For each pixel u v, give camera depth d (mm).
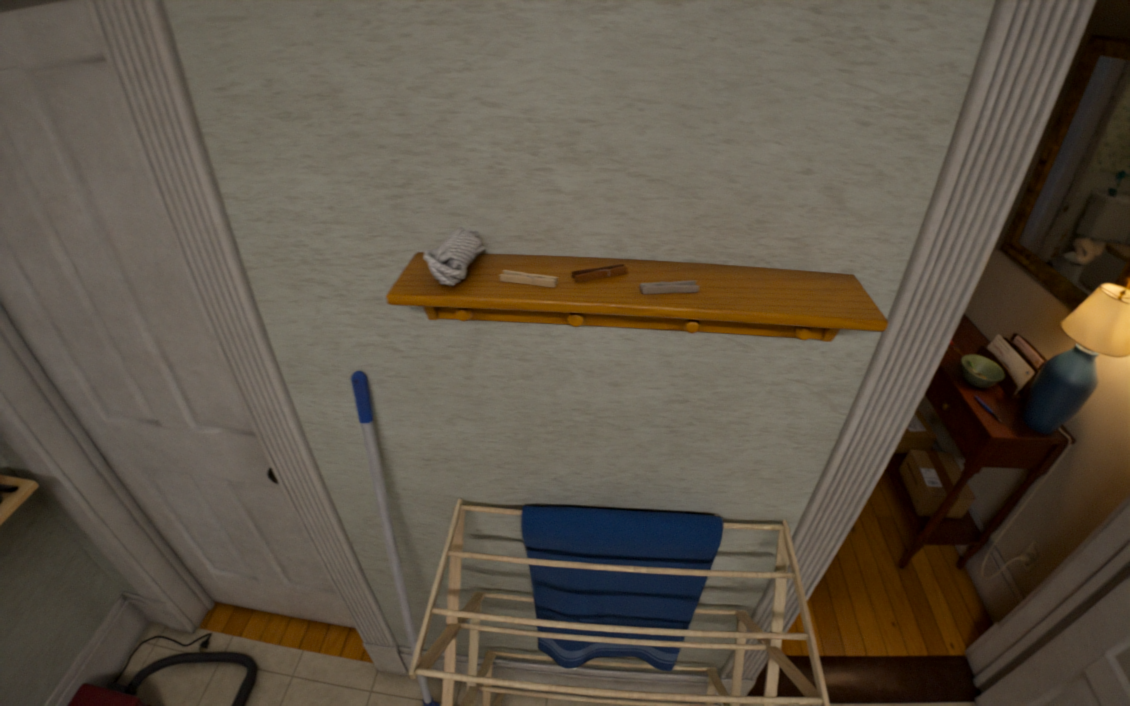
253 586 1774
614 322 796
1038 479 1661
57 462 1271
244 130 688
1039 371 1495
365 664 1762
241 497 1443
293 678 1707
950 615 1824
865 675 1672
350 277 819
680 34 570
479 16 581
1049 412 1454
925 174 624
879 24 532
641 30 573
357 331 881
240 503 1470
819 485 972
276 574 1688
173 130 676
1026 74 517
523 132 661
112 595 1687
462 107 649
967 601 1863
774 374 843
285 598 1793
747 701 741
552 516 1027
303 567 1636
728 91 602
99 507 1410
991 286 1972
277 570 1676
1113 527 1177
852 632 1808
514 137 666
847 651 1752
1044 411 1467
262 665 1737
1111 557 1171
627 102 625
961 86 555
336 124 674
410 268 733
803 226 691
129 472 1444
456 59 613
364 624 1524
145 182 879
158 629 1818
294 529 1502
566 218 726
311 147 696
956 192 613
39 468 1265
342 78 637
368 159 701
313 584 1700
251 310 856
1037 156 1701
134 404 1255
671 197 691
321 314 868
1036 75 516
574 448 990
